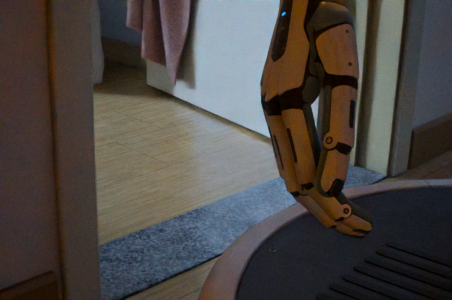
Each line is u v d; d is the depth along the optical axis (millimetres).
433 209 649
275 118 422
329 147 387
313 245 577
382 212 641
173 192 1324
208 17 1717
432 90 1479
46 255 858
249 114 1654
